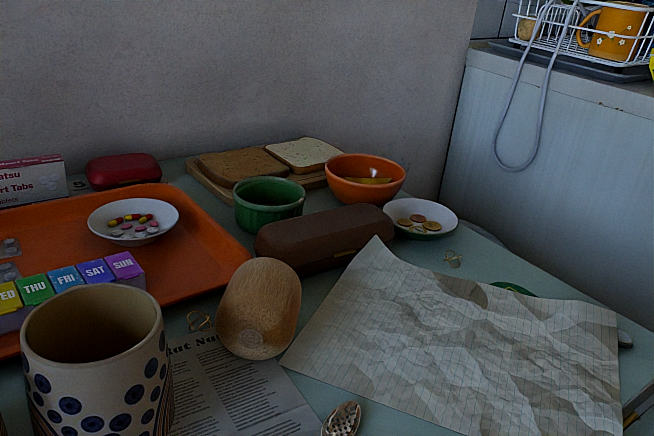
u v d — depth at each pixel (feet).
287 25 2.813
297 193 2.245
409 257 2.091
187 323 1.637
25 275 1.755
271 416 1.350
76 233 2.009
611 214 3.167
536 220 3.584
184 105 2.662
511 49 3.524
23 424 1.269
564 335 1.723
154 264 1.875
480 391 1.475
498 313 1.799
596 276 3.327
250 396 1.401
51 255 1.868
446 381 1.499
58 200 2.099
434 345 1.626
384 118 3.534
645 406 3.254
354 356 1.570
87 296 1.262
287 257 1.798
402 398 1.443
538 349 1.653
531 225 3.624
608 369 1.606
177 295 1.637
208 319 1.594
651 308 3.097
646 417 1.585
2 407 1.307
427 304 1.815
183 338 1.573
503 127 3.634
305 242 1.830
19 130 2.269
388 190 2.311
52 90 2.279
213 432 1.293
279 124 3.053
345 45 3.092
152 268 1.853
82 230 2.031
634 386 1.565
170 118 2.648
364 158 2.587
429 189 4.158
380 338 1.647
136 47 2.408
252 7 2.655
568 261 3.459
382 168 2.571
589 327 1.743
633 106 2.938
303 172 2.583
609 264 3.243
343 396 1.433
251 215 2.086
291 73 2.955
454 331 1.695
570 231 3.402
